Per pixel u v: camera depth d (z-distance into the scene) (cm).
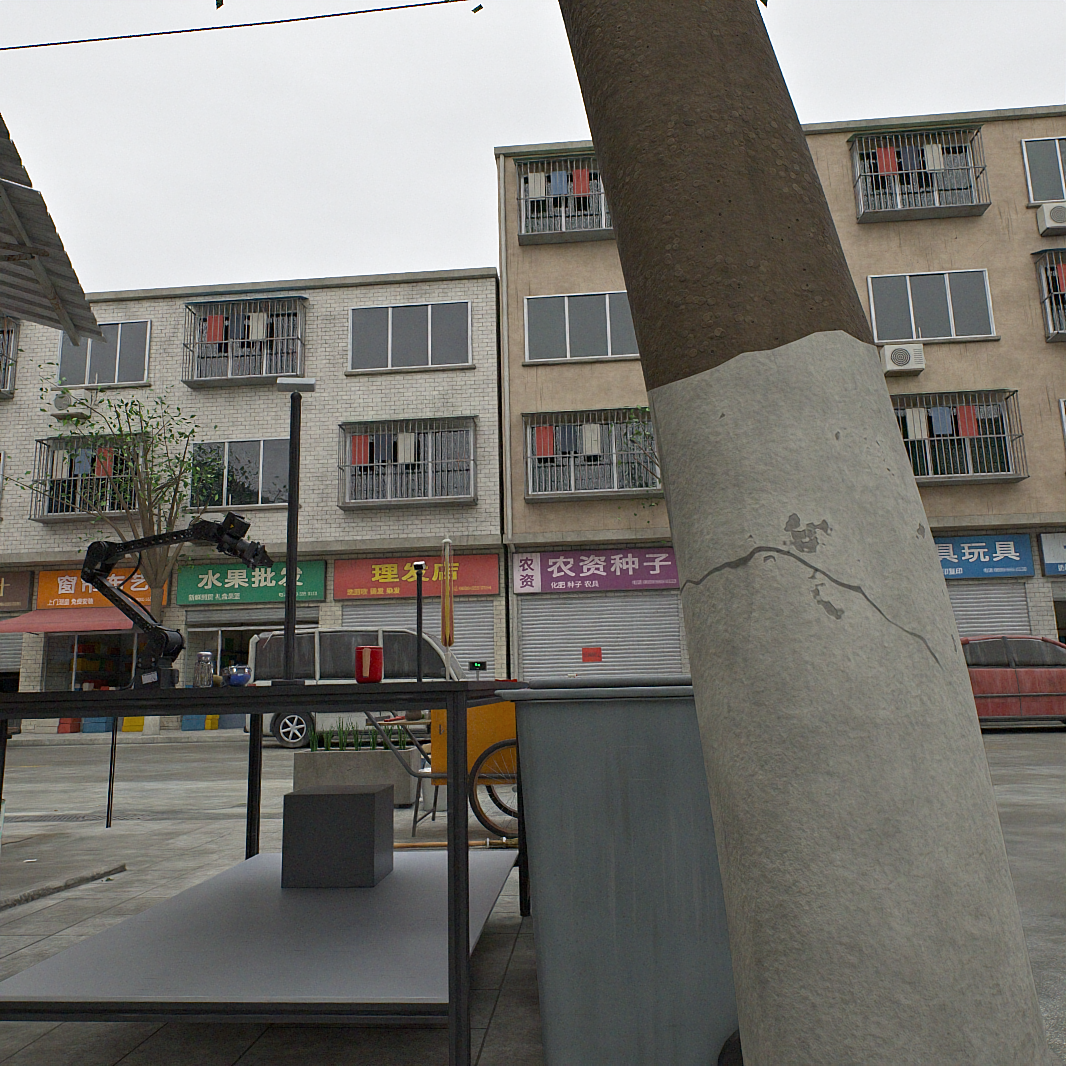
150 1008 181.2
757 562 79.1
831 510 79.3
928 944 68.3
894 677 75.2
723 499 82.6
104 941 223.1
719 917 172.1
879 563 79.0
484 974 259.6
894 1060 66.1
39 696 194.9
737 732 78.1
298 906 254.4
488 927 310.3
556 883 175.5
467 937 179.5
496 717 507.4
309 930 228.6
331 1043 211.7
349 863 278.3
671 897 173.3
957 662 79.4
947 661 78.1
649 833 175.3
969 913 70.4
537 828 177.7
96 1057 206.9
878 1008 67.1
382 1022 176.8
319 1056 204.3
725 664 80.2
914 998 67.1
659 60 98.2
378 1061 200.8
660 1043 170.0
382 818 290.2
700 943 171.8
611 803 176.7
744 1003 76.7
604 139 102.6
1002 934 71.3
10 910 353.0
